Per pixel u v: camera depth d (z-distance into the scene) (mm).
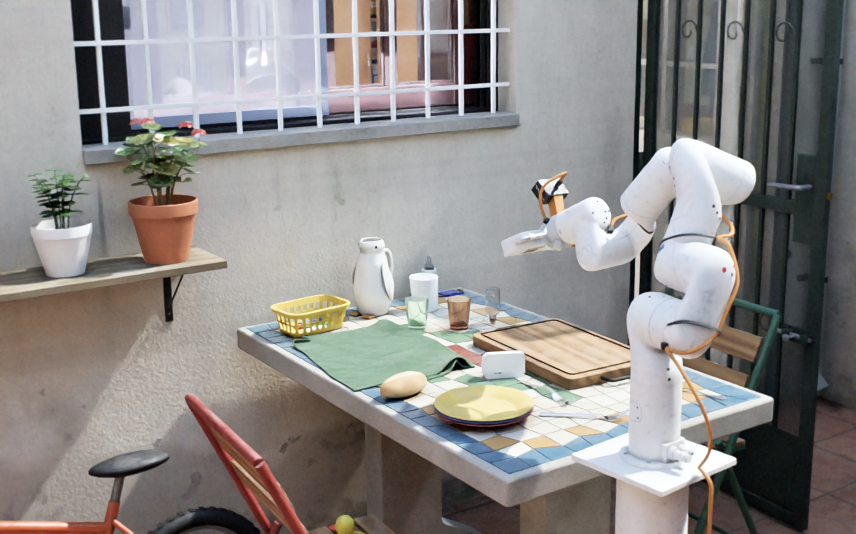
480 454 2225
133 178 2870
